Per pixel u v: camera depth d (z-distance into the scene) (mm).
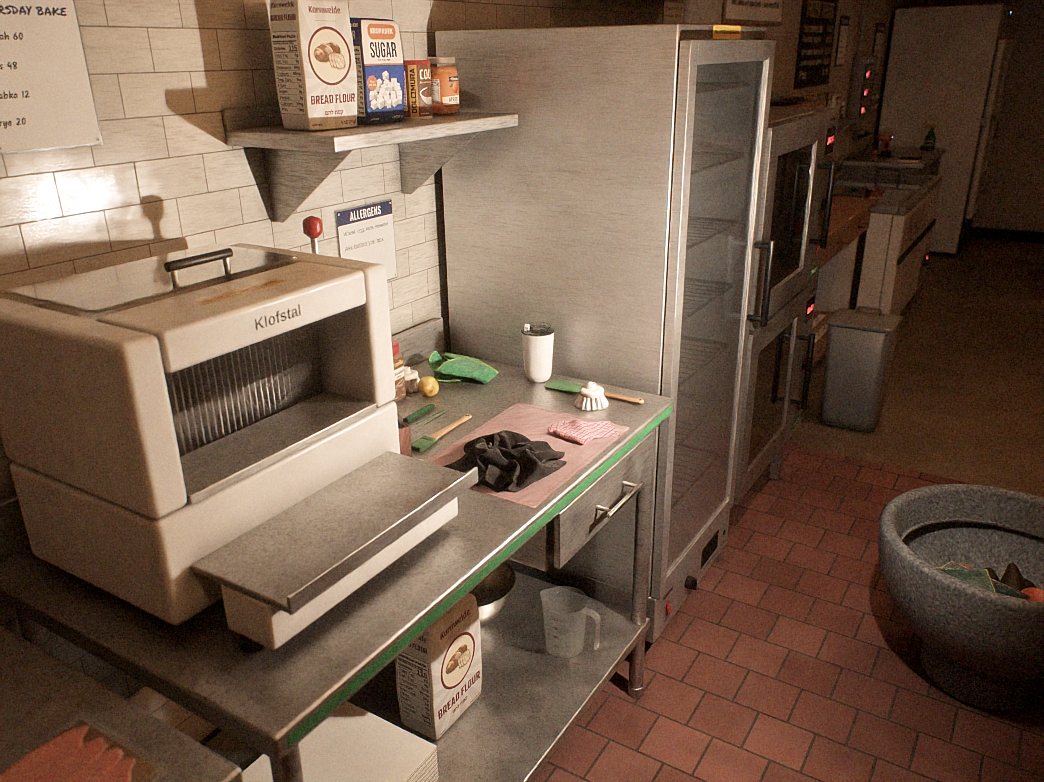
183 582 1230
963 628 2126
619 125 1963
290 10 1574
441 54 2158
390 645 1242
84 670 1672
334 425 1441
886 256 4967
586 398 2038
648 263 2036
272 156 1796
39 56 1383
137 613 1310
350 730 1823
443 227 2382
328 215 1997
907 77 6980
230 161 1737
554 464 1740
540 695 2045
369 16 1991
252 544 1281
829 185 2920
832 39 5510
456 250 2335
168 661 1206
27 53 1367
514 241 2223
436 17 2192
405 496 1411
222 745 1915
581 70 1969
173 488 1184
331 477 1459
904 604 2274
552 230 2150
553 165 2089
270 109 1782
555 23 2676
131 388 1101
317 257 1526
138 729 1086
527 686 2075
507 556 1498
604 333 2166
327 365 1563
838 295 5179
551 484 1675
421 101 1902
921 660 2488
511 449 1792
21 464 1338
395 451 1599
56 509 1318
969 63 6723
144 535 1197
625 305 2107
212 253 1357
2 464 1459
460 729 1947
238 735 1112
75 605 1332
